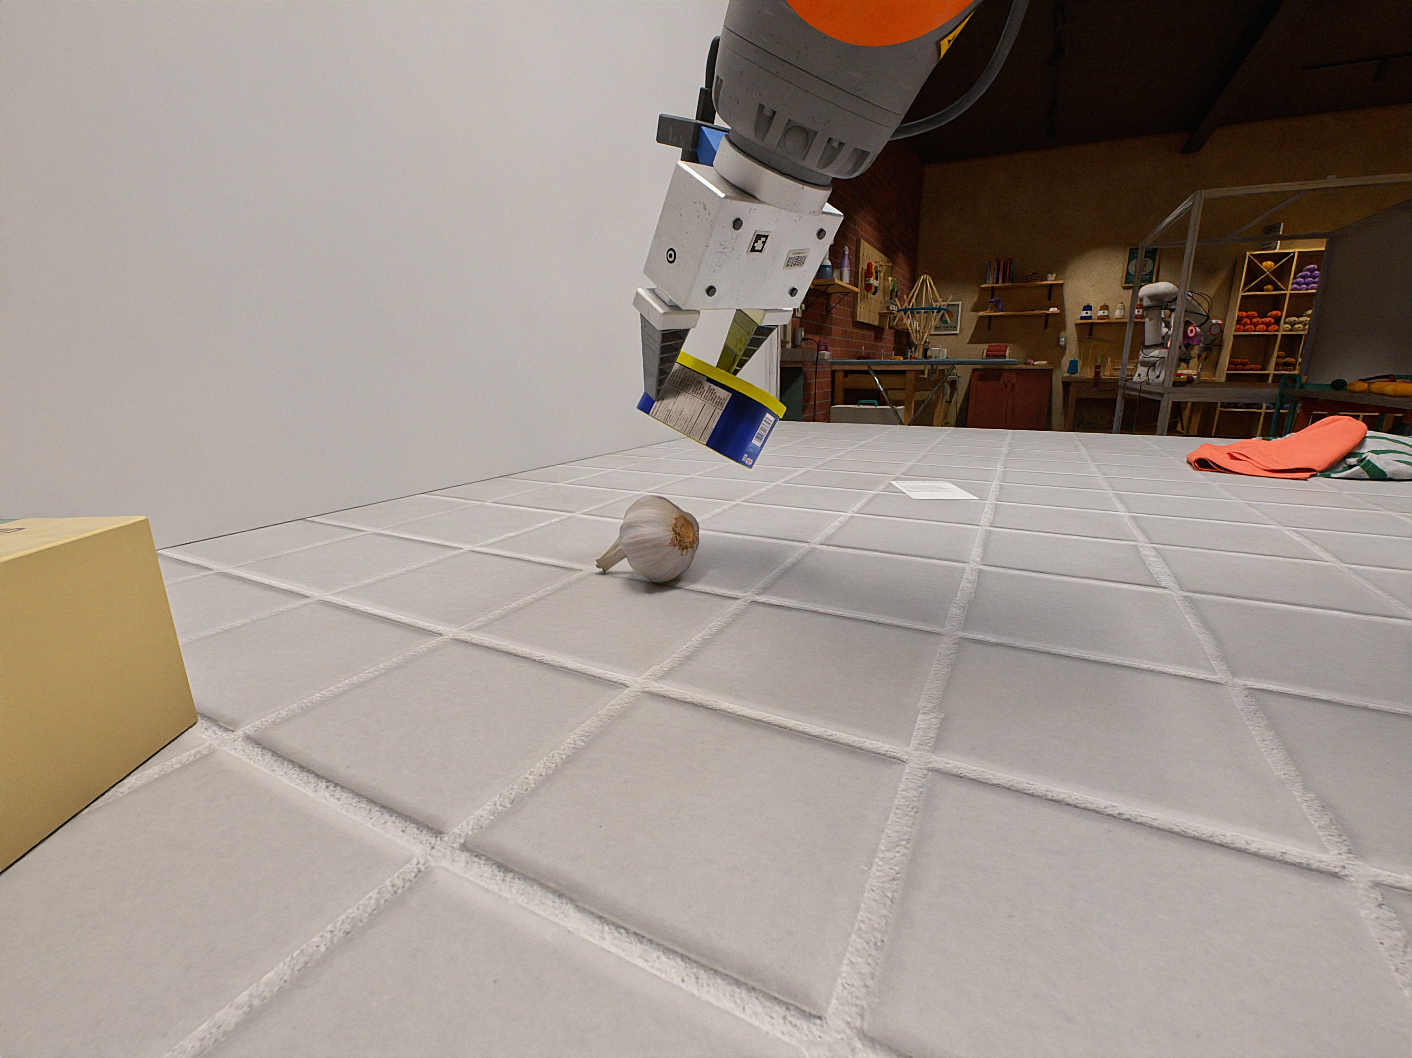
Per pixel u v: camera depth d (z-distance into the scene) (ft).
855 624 1.084
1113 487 2.289
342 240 1.884
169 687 0.742
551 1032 0.416
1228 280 18.685
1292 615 1.103
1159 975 0.450
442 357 2.261
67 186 1.324
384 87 1.940
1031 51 13.804
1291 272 17.257
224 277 1.616
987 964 0.462
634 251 3.247
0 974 0.449
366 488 2.053
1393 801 0.625
